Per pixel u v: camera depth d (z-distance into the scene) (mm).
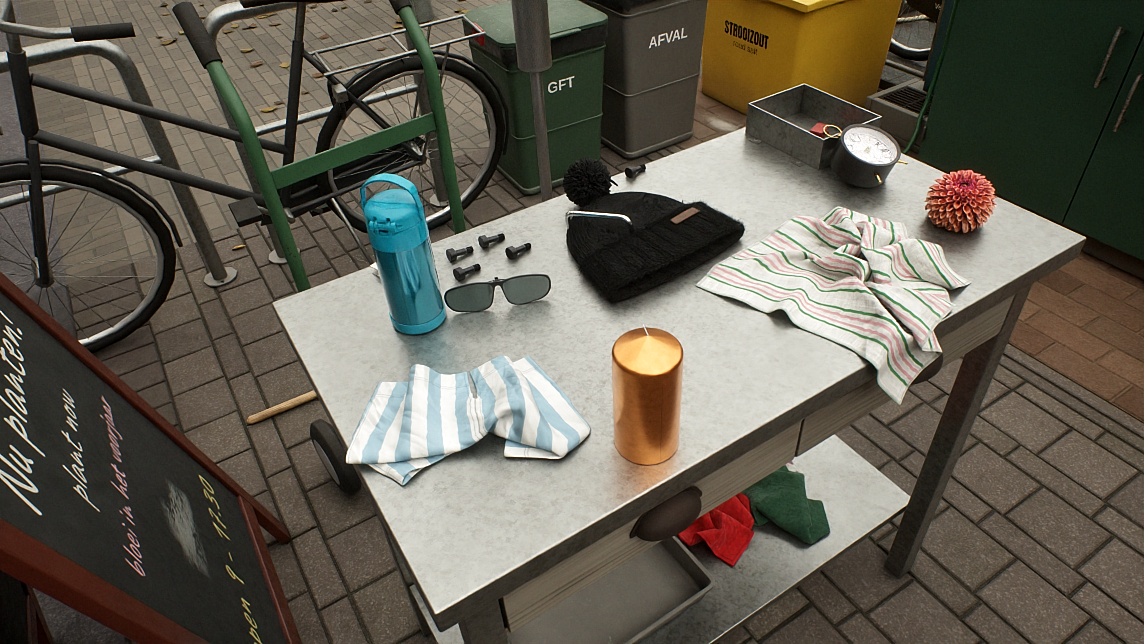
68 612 1638
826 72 3041
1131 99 2112
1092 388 1983
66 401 1113
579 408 851
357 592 1642
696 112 3370
